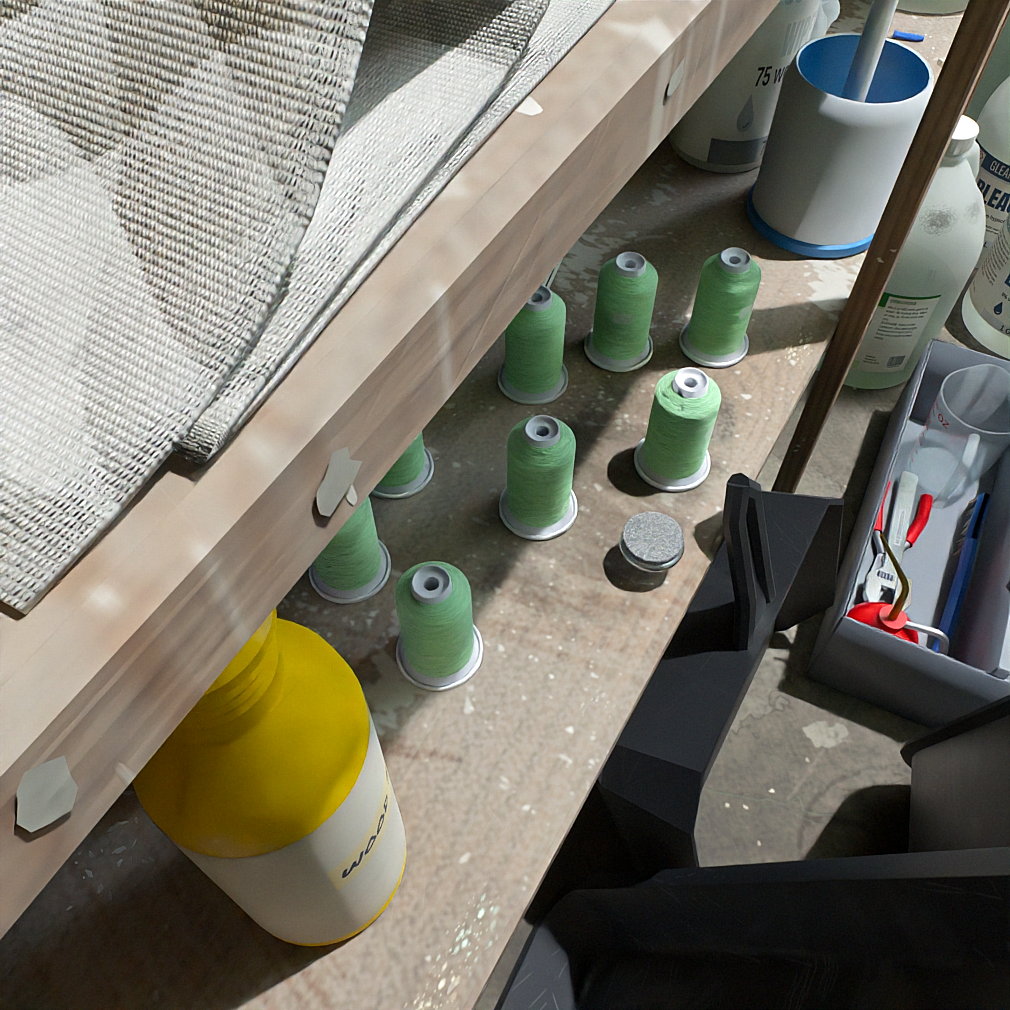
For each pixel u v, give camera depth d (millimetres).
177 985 442
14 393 80
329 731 312
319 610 561
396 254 95
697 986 603
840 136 666
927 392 1036
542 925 744
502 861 475
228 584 82
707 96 764
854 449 1049
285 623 337
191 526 77
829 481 1023
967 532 942
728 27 143
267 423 82
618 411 654
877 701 860
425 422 105
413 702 526
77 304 84
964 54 525
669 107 134
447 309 98
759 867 529
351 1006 437
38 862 74
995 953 410
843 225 724
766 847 793
